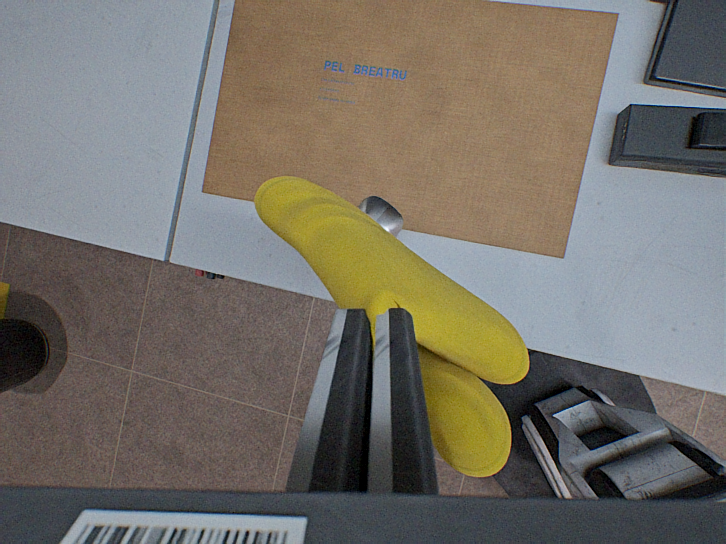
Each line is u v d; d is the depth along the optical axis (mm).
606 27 446
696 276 443
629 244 452
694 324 444
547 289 467
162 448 1344
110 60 543
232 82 514
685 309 445
